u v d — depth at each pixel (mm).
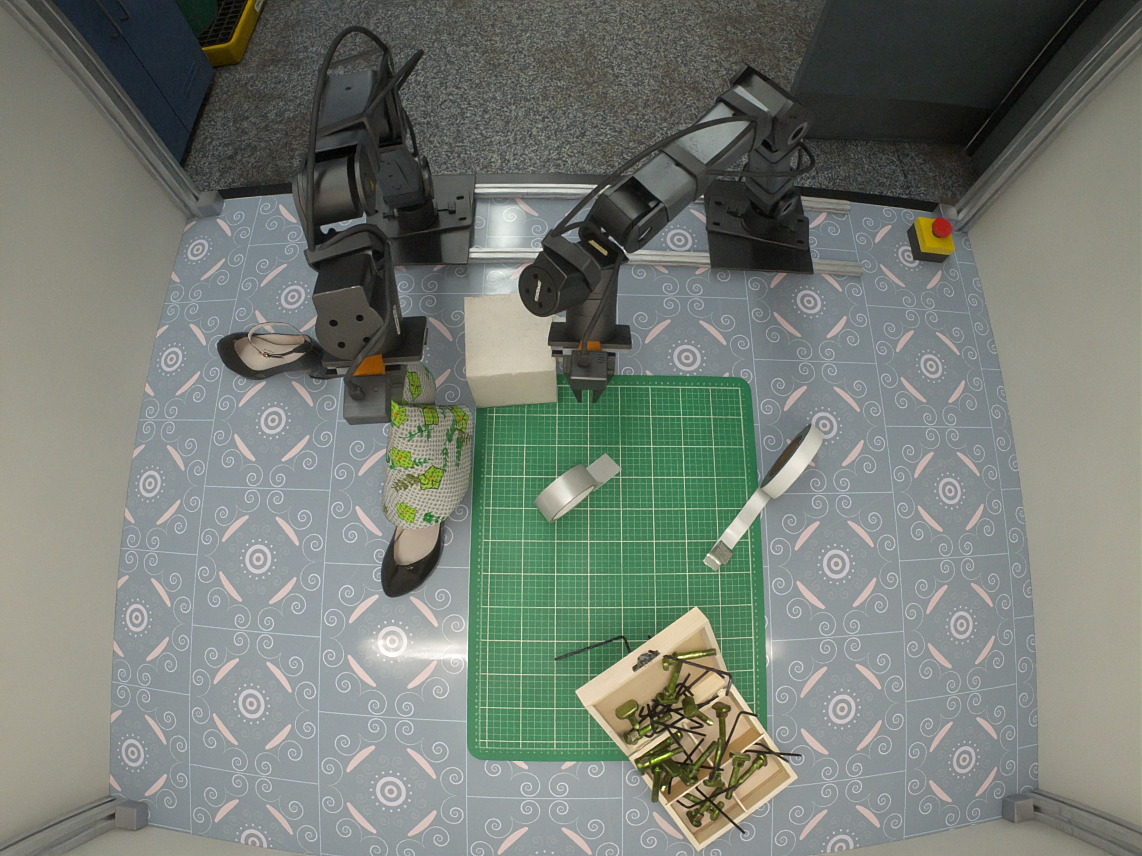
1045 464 940
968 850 749
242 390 1012
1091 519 820
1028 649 927
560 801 854
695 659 820
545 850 832
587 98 2214
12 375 677
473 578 939
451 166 2107
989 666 919
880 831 844
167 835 779
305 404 1009
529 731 879
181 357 1026
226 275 1073
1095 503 813
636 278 1091
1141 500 717
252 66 2255
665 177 668
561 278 659
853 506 991
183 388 1010
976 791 859
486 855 826
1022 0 1507
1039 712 890
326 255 509
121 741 837
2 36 613
